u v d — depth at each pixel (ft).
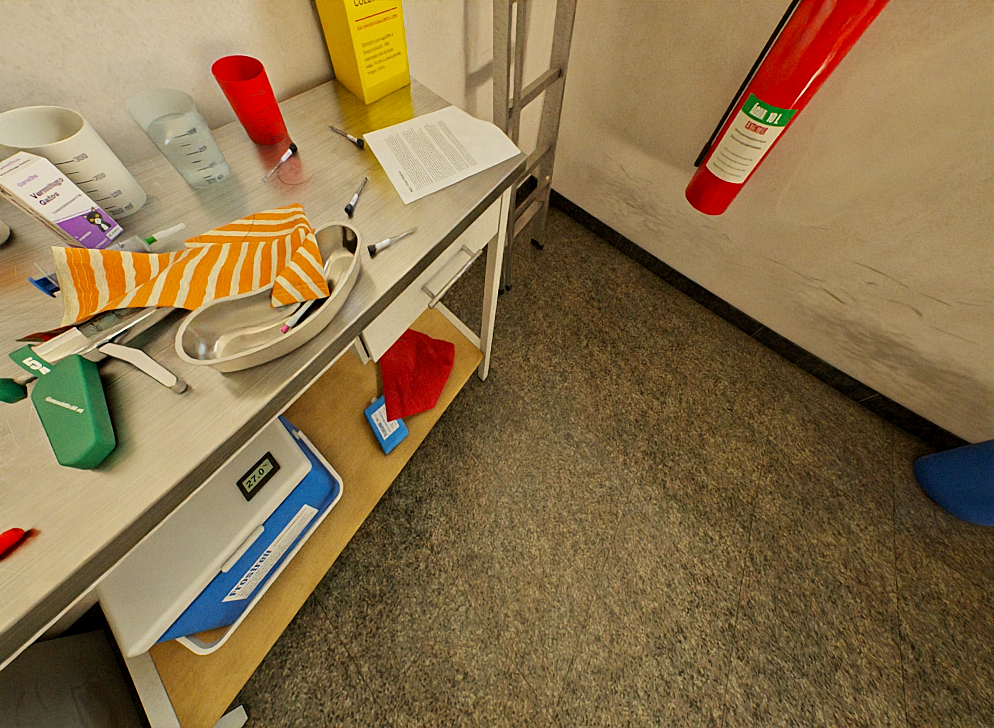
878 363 4.499
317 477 2.579
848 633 3.561
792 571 3.760
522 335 4.927
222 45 1.935
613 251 5.975
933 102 3.252
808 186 3.975
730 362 5.013
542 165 4.858
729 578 3.658
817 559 3.846
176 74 1.848
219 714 2.419
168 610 1.948
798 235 4.264
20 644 0.982
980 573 3.979
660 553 3.699
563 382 4.606
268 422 1.397
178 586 1.993
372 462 3.250
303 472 2.357
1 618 0.942
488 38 3.691
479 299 5.187
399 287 1.613
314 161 1.940
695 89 4.143
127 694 2.911
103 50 1.652
